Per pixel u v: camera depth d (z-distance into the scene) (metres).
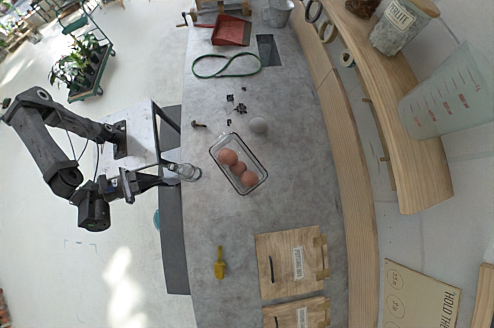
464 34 0.122
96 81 1.533
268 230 0.557
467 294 0.117
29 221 1.281
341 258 0.528
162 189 1.454
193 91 0.691
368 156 0.449
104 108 1.675
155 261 1.291
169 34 1.967
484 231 0.121
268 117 0.662
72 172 0.268
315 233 0.536
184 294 1.221
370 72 0.242
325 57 0.571
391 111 0.223
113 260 1.267
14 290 0.939
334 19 0.297
